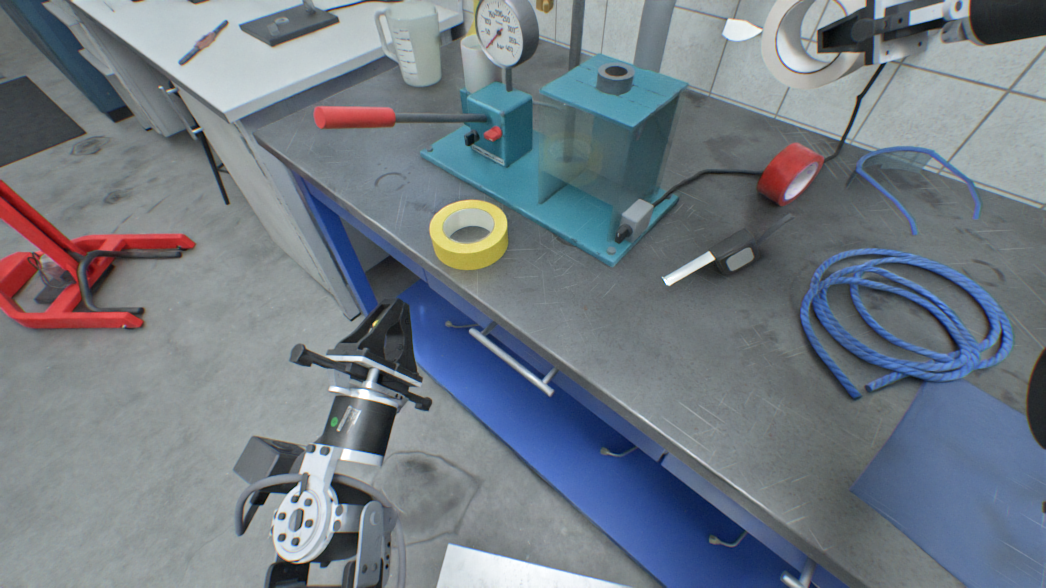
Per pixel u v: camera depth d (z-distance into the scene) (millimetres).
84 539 1254
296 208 1292
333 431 368
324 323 1713
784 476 477
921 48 300
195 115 1367
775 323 603
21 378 1589
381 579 343
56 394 1545
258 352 1636
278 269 1899
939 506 453
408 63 1008
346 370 377
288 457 383
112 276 1895
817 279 638
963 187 775
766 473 480
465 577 782
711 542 1031
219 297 1808
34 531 1270
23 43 3451
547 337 597
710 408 528
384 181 823
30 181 2342
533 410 1261
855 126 856
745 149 862
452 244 660
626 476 1141
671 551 1033
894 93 787
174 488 1337
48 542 1251
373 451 371
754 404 530
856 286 628
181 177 2335
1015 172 742
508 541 1228
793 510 456
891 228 715
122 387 1557
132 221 2119
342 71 1159
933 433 499
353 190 808
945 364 534
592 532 1237
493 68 801
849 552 432
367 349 382
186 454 1401
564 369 583
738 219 736
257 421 1466
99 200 2227
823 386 543
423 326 1454
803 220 731
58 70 3186
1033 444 492
